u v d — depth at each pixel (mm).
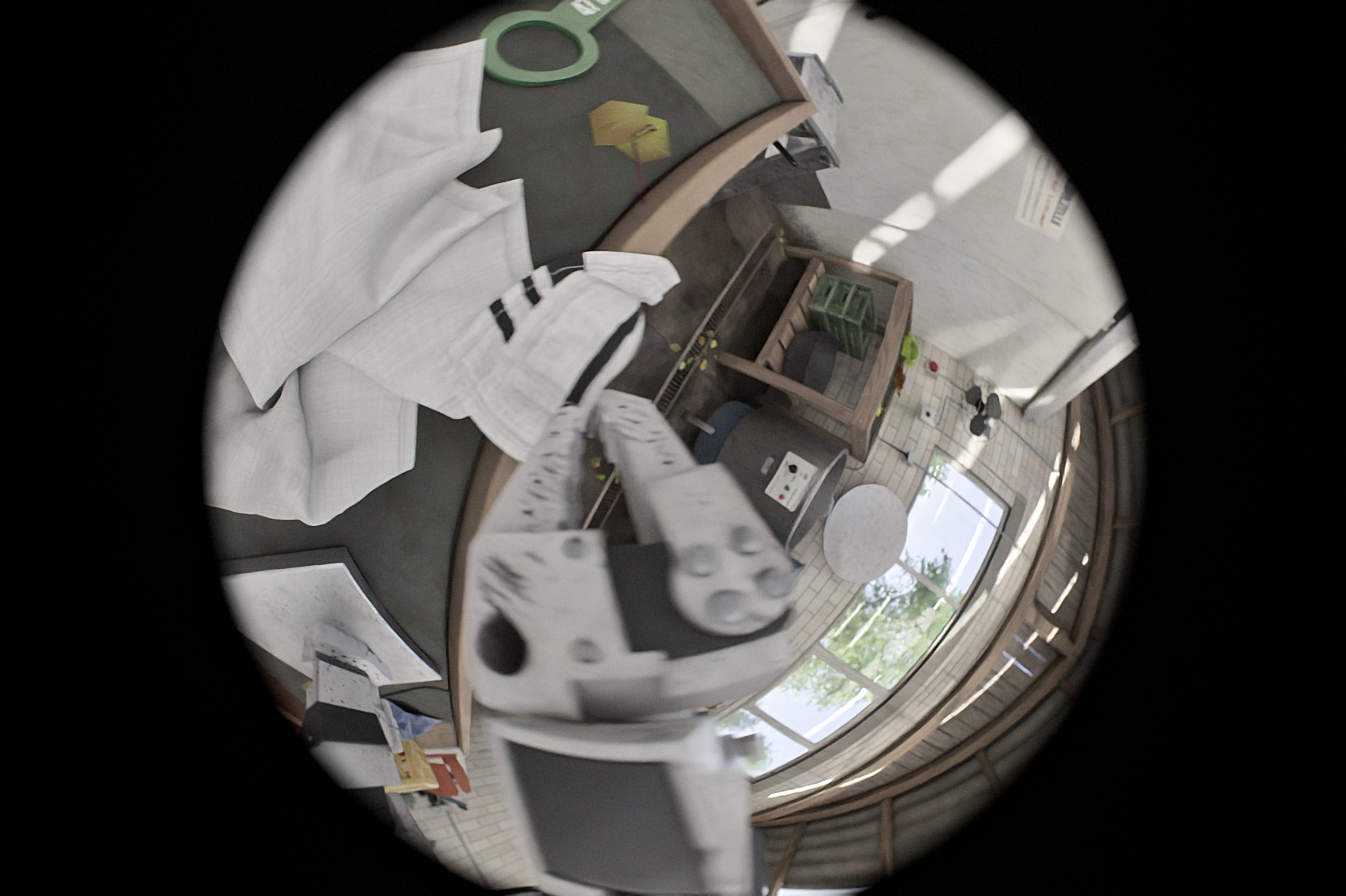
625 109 64
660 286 146
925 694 692
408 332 67
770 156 453
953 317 941
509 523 60
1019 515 665
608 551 57
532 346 93
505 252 89
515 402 105
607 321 104
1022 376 597
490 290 91
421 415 95
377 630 73
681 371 1451
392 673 80
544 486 71
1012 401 822
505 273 93
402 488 97
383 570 91
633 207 118
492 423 104
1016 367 620
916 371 1435
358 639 56
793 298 1388
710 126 97
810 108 85
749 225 1233
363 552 77
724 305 1416
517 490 68
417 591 116
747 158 104
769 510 1261
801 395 1245
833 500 1558
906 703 758
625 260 106
